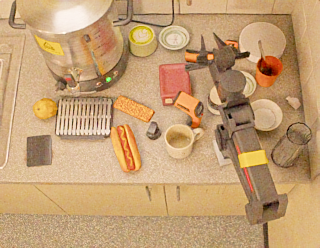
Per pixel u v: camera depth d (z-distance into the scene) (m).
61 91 1.550
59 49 1.263
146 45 1.534
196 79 1.555
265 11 1.635
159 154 1.460
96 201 1.868
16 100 1.542
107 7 1.202
